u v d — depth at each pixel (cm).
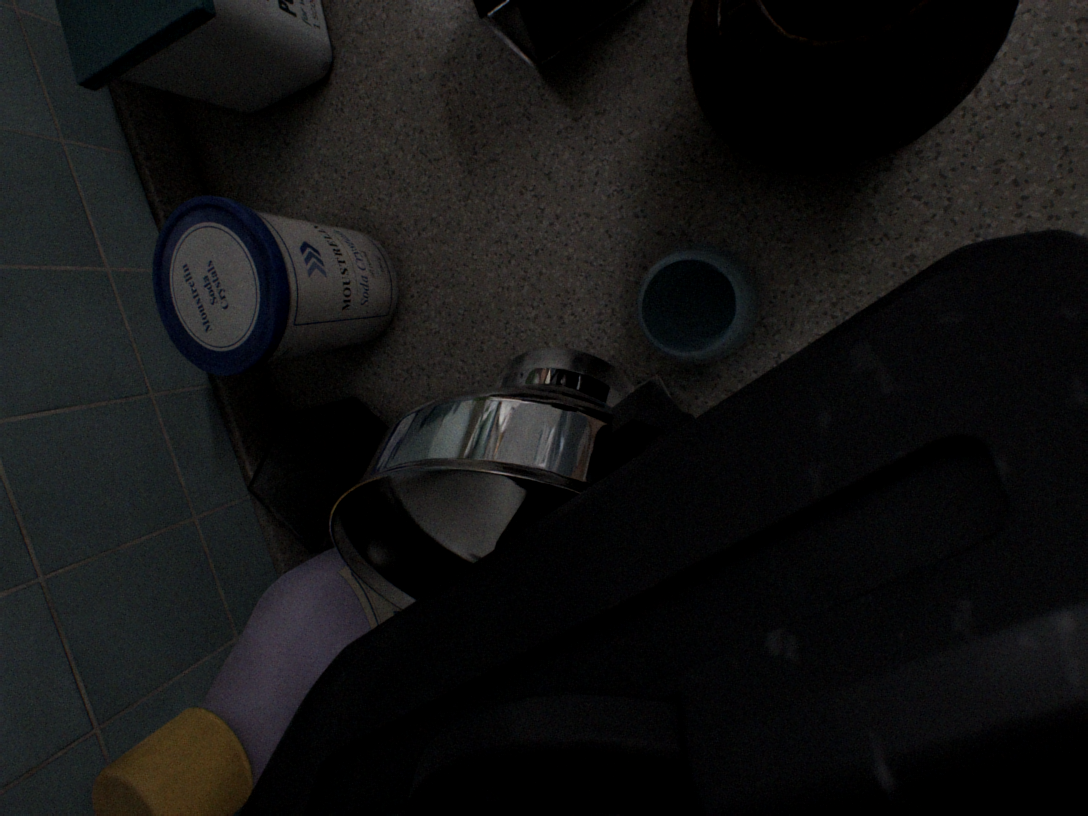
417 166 41.9
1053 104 27.6
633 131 35.5
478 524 27.5
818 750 5.7
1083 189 27.8
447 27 39.1
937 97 22.5
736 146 27.1
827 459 8.2
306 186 46.2
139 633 38.2
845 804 5.4
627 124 35.6
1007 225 29.1
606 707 7.1
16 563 33.5
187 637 40.8
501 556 13.4
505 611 11.6
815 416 8.9
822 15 30.3
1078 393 6.2
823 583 7.2
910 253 31.0
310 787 12.6
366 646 15.5
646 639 8.7
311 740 14.0
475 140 39.7
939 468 7.1
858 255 31.9
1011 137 28.5
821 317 33.2
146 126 47.1
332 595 29.7
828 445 8.3
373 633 15.9
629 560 9.9
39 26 42.4
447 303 42.9
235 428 47.4
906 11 19.2
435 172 41.4
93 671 35.4
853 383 8.8
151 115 47.8
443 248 42.2
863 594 6.4
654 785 7.0
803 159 25.2
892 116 22.8
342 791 12.0
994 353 7.3
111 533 38.2
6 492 33.9
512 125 38.5
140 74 37.5
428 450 17.0
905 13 19.1
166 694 38.7
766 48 22.9
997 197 29.1
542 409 17.3
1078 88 27.2
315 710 14.9
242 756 24.0
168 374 44.4
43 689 33.1
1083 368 6.3
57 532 35.6
